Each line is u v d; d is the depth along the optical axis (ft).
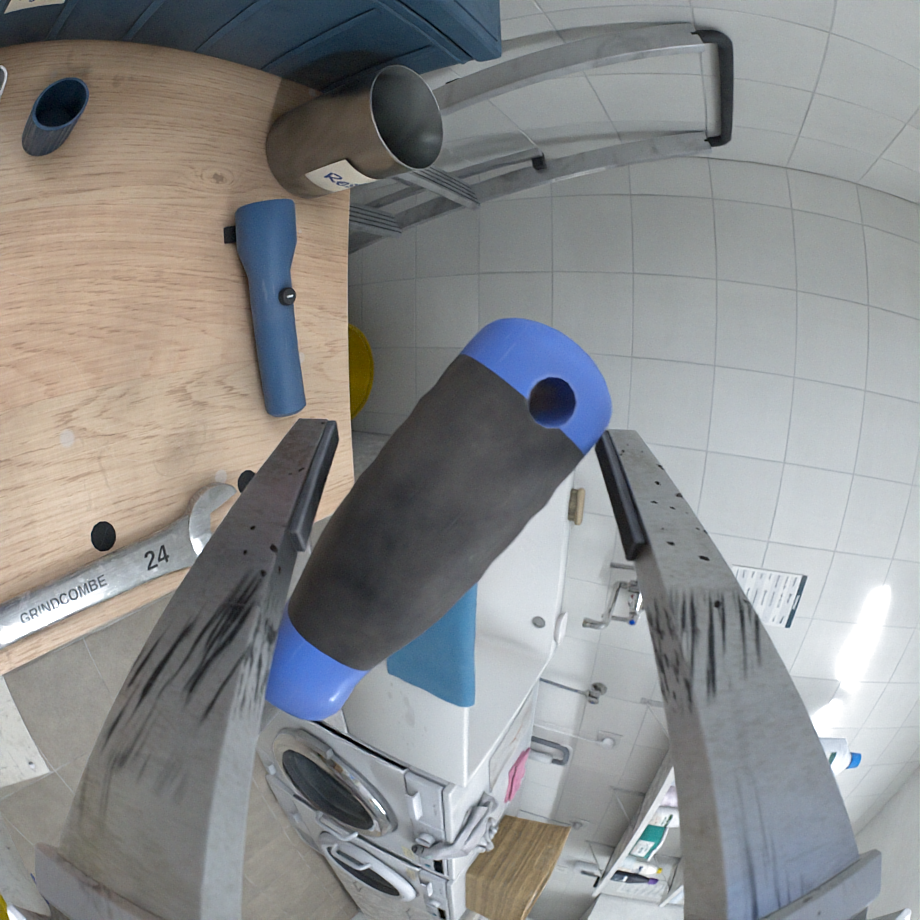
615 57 1.274
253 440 1.015
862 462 2.573
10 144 0.280
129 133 0.521
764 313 2.746
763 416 2.942
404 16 0.588
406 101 0.869
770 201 2.450
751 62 1.170
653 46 1.166
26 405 0.503
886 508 2.506
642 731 4.059
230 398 0.938
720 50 1.116
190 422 0.851
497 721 3.270
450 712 2.467
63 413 0.580
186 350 0.811
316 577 0.281
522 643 4.163
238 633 0.187
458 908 3.669
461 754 2.544
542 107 2.235
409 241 3.975
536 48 1.532
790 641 3.132
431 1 0.537
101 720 2.634
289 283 0.905
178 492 0.843
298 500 0.263
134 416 0.726
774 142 1.953
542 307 3.575
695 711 0.167
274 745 3.607
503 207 3.482
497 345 0.265
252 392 0.991
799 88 1.201
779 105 1.469
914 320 2.049
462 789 2.893
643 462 0.299
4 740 1.543
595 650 4.106
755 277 2.704
